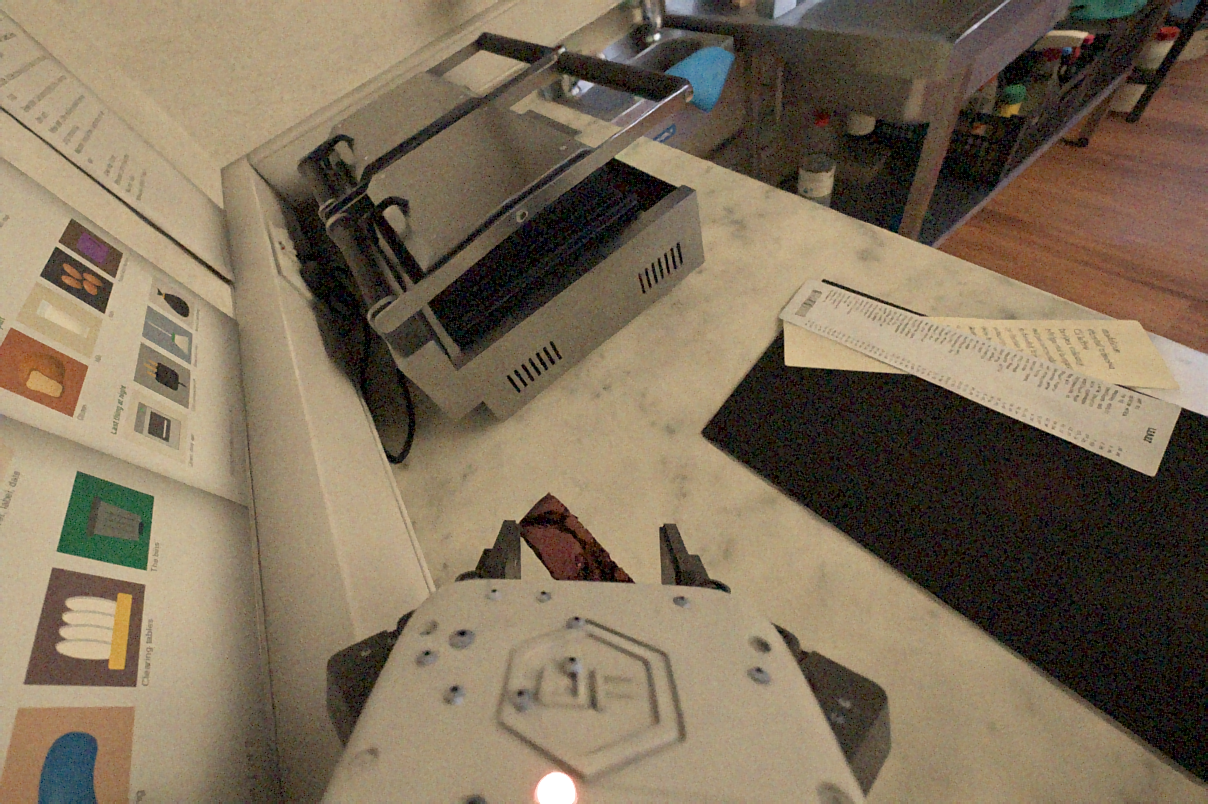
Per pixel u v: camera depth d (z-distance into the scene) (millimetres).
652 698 95
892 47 727
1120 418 328
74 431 218
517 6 856
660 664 103
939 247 1430
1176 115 1448
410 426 533
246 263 518
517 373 473
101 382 251
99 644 169
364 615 239
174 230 451
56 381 227
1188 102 1464
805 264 504
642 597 128
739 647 109
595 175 453
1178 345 347
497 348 419
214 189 677
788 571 339
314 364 415
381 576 278
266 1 705
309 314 503
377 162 580
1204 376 331
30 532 174
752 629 116
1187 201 1271
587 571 191
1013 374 367
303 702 210
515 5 853
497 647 110
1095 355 360
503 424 502
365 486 341
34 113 372
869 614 310
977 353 386
